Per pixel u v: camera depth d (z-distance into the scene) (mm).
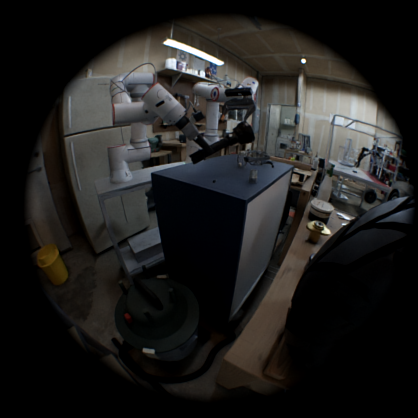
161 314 500
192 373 600
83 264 1227
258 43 2166
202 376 606
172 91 2136
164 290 589
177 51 1849
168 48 1708
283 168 852
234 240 532
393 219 96
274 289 383
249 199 473
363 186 3395
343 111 3306
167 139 2450
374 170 2043
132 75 601
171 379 545
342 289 107
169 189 638
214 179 605
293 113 6192
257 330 285
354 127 3294
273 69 3488
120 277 1192
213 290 731
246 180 612
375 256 97
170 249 820
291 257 490
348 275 108
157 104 436
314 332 128
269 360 222
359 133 3267
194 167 761
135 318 474
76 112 800
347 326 98
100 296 982
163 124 2165
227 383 411
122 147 803
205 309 878
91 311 843
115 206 1373
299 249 524
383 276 78
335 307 109
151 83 684
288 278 414
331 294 115
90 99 847
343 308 104
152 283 612
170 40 1277
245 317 980
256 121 4545
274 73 3795
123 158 828
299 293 168
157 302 494
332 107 3454
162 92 423
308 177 1400
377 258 94
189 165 796
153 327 487
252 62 3221
